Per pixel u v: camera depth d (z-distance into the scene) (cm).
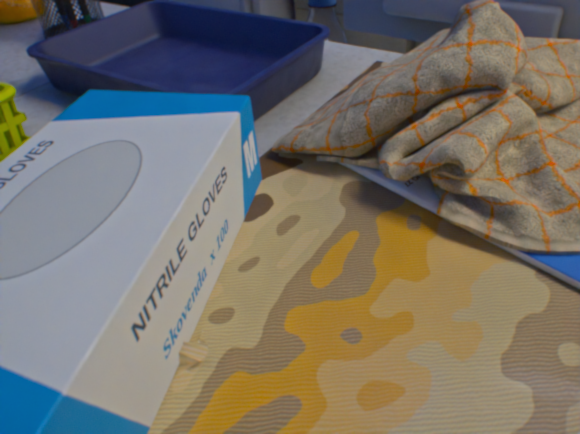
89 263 20.2
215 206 27.2
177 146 27.2
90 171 25.8
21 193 24.6
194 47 58.4
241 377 23.3
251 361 24.0
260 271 28.8
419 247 29.5
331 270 28.5
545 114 38.8
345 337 24.8
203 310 26.8
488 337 24.2
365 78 38.4
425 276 27.7
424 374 22.9
